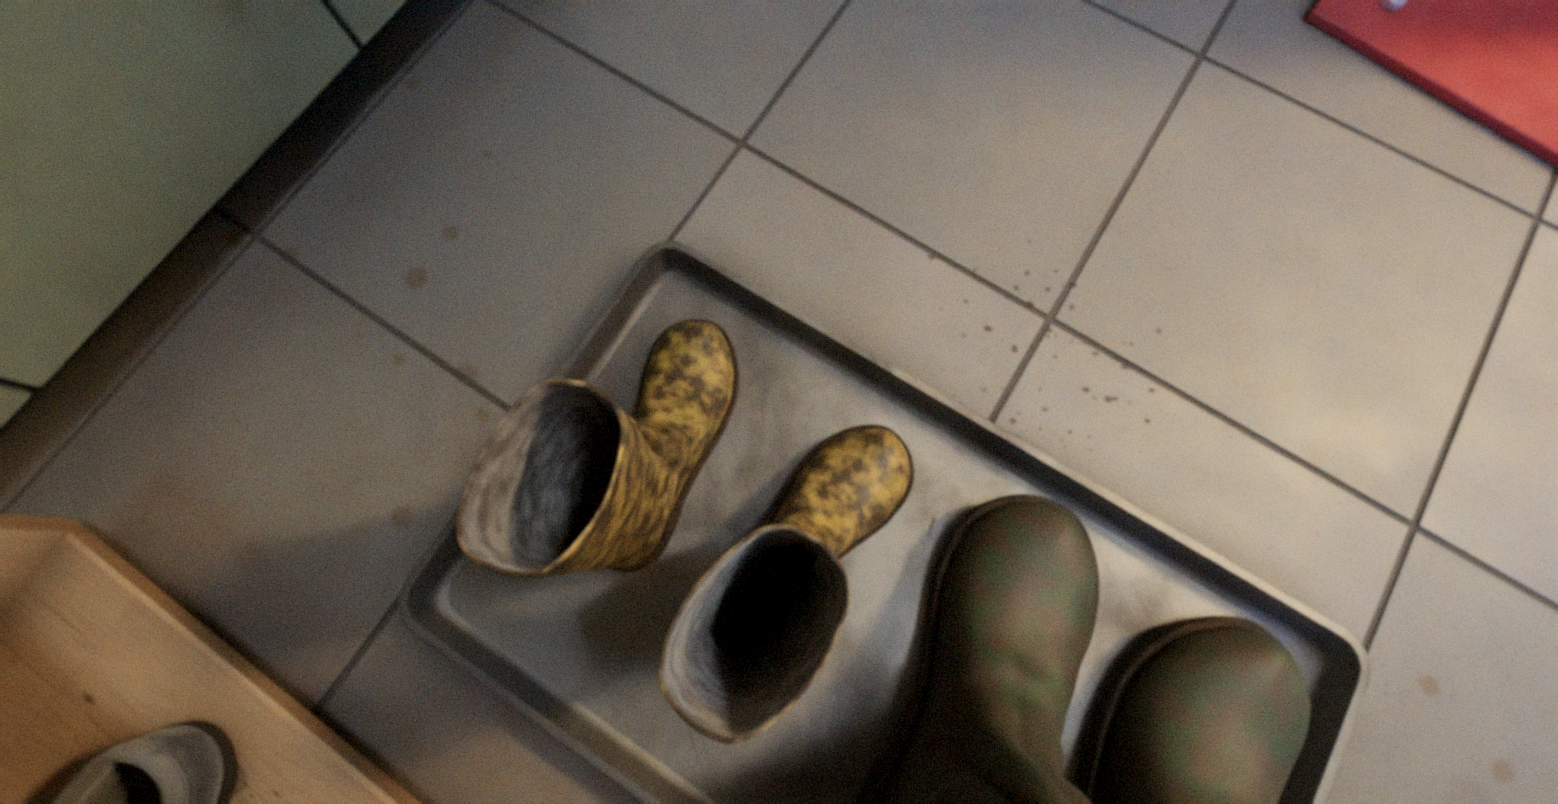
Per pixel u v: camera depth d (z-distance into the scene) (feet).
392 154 2.028
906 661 1.638
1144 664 1.563
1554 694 1.603
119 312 1.908
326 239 1.958
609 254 1.933
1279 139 1.999
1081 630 1.497
